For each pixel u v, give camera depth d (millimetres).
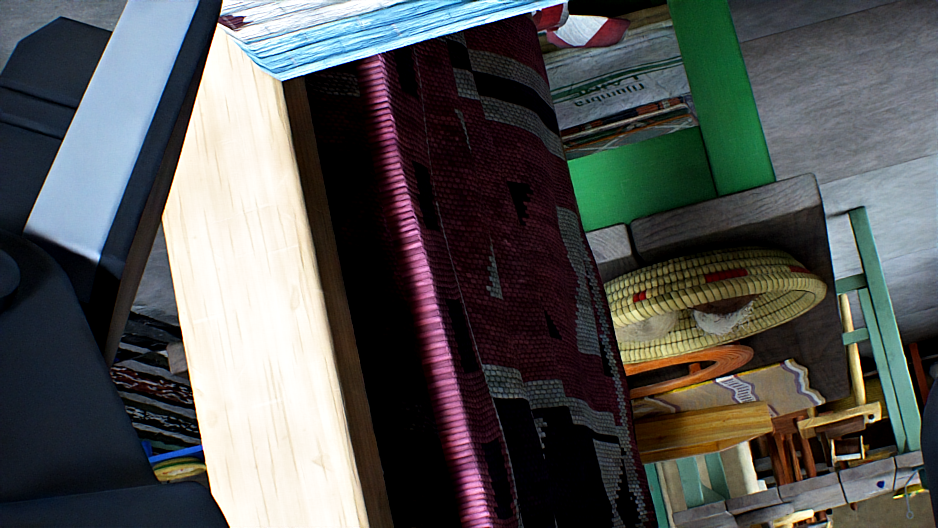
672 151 1596
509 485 560
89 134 113
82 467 89
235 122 459
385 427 673
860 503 8095
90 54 127
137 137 115
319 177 475
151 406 5414
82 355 96
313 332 443
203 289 452
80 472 89
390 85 556
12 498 86
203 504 84
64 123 120
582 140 2742
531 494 616
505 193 731
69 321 97
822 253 1717
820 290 1626
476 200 654
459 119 659
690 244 1551
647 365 2014
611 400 913
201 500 84
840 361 2497
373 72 550
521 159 793
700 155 1590
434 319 533
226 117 460
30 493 87
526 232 781
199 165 459
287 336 444
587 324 843
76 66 126
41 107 120
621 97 2621
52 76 124
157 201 126
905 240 5467
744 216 1526
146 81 120
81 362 95
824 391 2796
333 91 705
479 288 637
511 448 616
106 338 108
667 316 1667
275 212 451
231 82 461
